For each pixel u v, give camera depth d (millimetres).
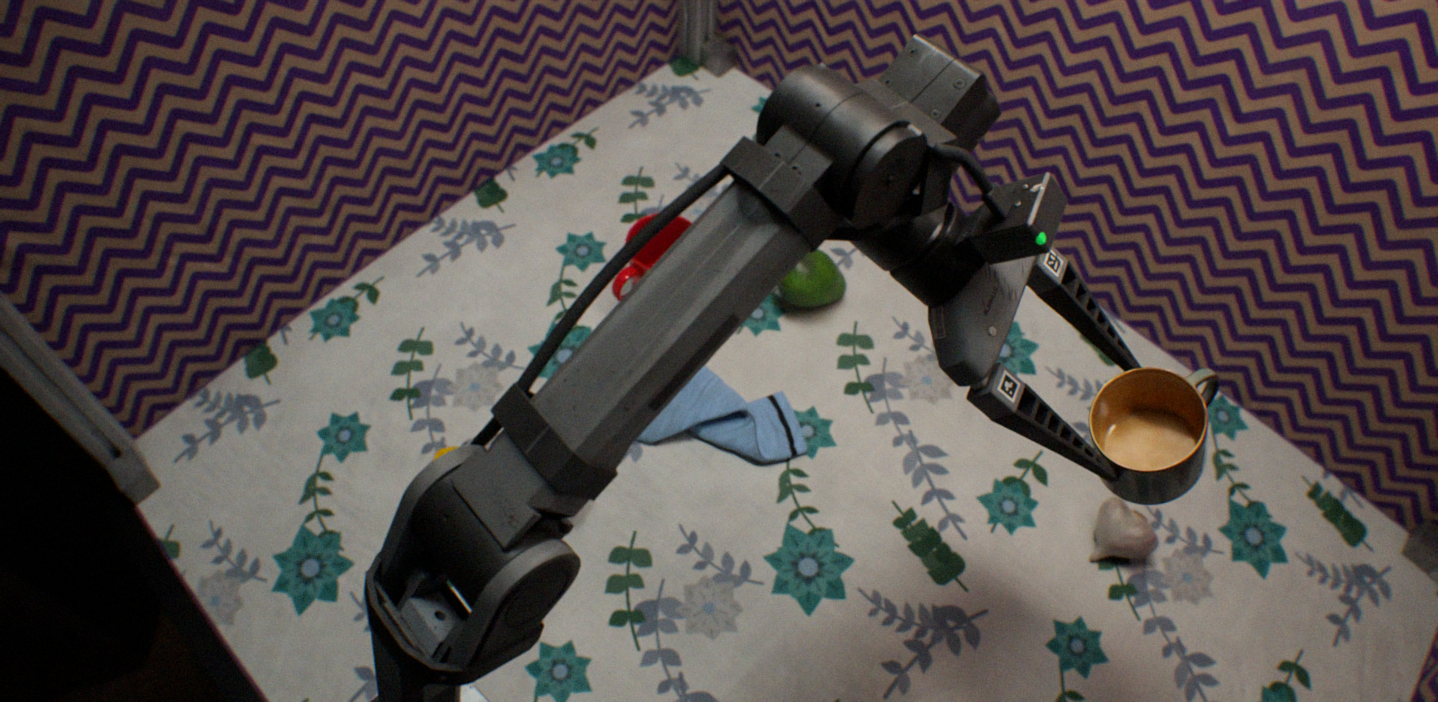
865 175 433
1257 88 765
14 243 685
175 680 1469
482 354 999
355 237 1027
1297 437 963
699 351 450
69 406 790
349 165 956
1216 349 982
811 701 801
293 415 944
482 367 989
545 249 1087
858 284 1074
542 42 1077
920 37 498
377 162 987
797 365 1007
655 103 1241
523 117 1133
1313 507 924
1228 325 950
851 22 1085
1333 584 871
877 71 1106
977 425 972
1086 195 992
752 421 935
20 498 1135
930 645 834
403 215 1069
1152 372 601
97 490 1330
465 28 970
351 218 1004
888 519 907
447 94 1009
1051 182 484
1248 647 833
